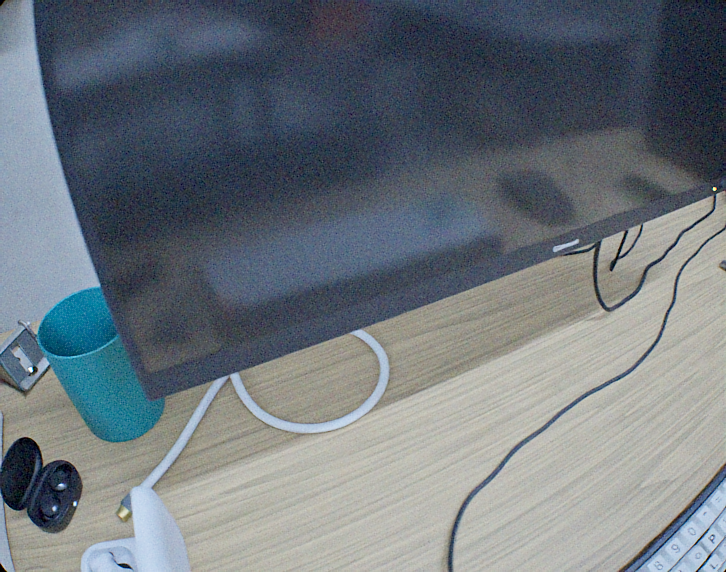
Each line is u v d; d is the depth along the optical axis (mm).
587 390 413
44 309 504
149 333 219
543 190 288
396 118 218
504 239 296
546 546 306
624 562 287
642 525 308
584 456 361
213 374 250
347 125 209
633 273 542
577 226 324
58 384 424
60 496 315
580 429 382
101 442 376
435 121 228
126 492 341
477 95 230
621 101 279
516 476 353
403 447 378
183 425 394
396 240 257
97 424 360
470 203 267
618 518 316
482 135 245
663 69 282
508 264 311
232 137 189
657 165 334
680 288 518
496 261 304
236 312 236
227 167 195
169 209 193
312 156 210
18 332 418
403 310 289
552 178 286
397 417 400
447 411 403
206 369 247
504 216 285
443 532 321
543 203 295
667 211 377
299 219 224
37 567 276
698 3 264
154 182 184
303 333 263
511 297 513
